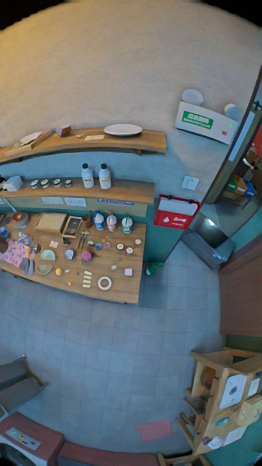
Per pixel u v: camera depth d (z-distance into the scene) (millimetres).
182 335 1430
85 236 1021
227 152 486
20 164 644
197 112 341
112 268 910
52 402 815
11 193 703
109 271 918
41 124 434
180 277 1792
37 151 407
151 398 1004
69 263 926
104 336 1400
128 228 1000
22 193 697
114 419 800
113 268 910
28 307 1449
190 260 1916
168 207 869
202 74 208
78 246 983
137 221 1110
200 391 896
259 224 1220
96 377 1128
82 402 906
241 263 1354
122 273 917
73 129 488
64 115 415
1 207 1085
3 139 446
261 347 763
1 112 287
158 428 707
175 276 1797
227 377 608
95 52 159
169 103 359
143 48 149
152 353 1322
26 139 441
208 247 1664
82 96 342
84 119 446
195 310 1583
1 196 694
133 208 951
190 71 211
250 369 491
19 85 199
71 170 719
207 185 697
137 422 783
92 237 1033
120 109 407
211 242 1670
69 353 1246
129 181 748
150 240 1350
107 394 1015
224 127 359
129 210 975
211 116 337
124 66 228
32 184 688
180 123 402
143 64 217
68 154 619
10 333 1212
